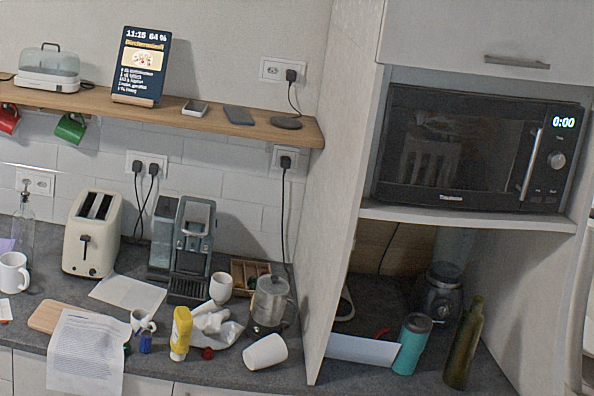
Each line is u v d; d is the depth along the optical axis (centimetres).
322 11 182.7
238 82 189.9
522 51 116.6
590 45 113.8
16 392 148.0
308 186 184.2
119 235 189.0
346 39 154.3
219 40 189.0
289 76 183.4
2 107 197.4
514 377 136.1
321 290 143.1
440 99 123.5
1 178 207.1
